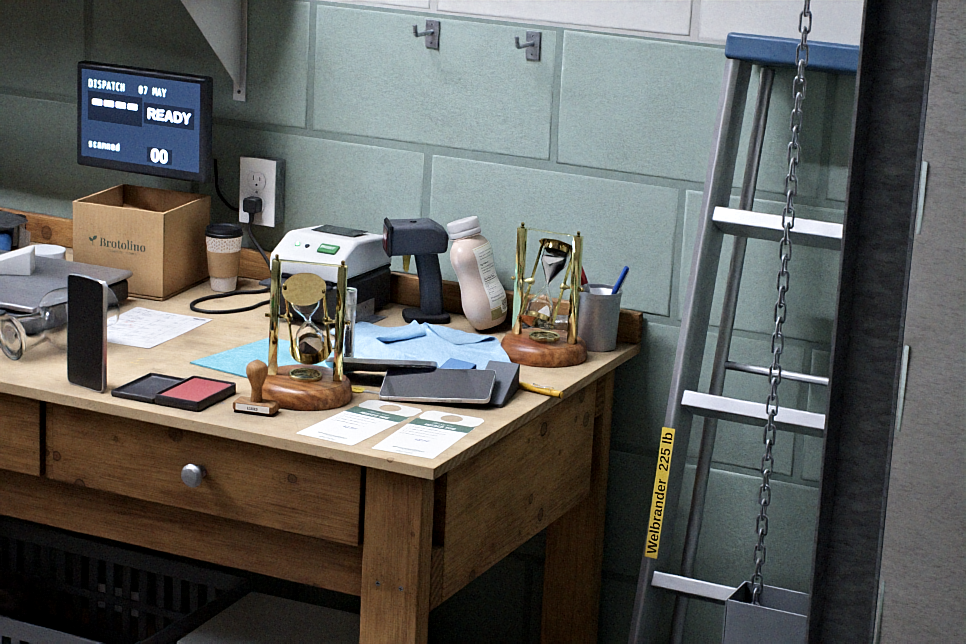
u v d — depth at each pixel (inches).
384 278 147.84
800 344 139.73
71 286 127.85
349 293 133.43
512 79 144.15
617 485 147.23
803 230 131.18
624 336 143.71
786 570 143.33
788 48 131.12
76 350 128.56
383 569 122.40
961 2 102.44
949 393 106.65
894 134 107.93
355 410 127.13
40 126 160.73
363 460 120.04
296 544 126.33
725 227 134.13
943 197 104.74
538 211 145.39
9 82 161.03
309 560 126.18
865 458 112.10
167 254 147.66
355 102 149.38
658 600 137.54
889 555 109.70
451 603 154.62
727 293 136.78
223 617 142.10
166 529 129.97
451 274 149.07
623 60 140.60
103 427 128.23
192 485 124.97
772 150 137.75
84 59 157.88
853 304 110.64
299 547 126.28
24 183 162.41
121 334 139.88
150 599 165.65
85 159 153.48
